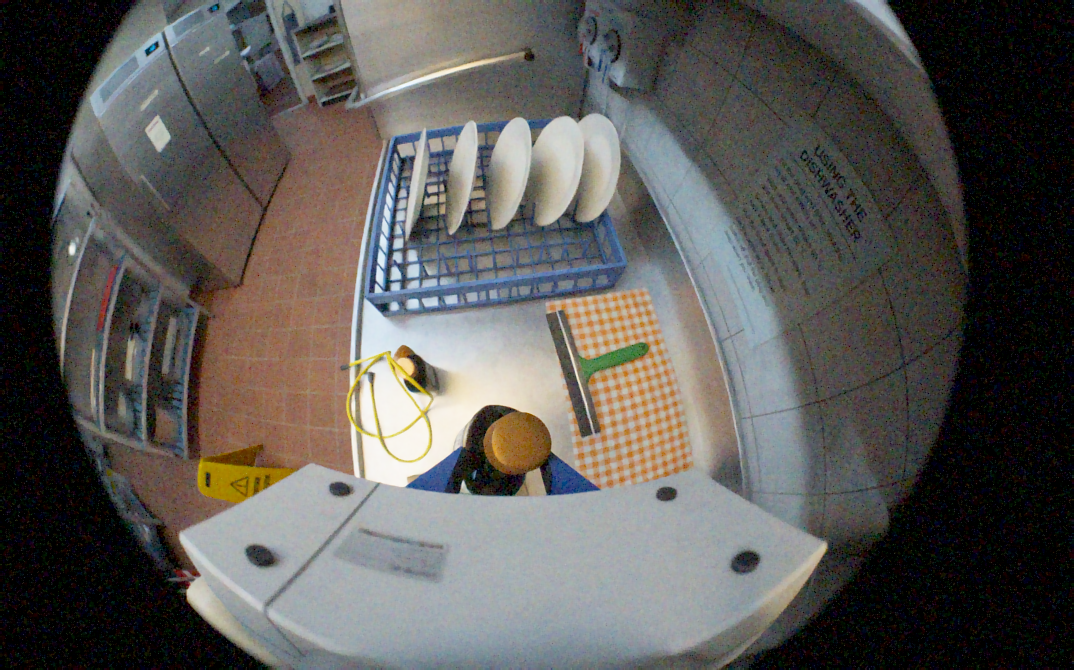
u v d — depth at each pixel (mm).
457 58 672
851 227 148
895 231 83
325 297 1559
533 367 524
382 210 605
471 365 525
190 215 1028
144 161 529
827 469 132
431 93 758
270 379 1274
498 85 772
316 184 2070
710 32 278
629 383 502
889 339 89
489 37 628
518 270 626
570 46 671
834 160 155
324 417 1208
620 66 463
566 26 613
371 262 520
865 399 109
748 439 315
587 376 499
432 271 624
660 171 553
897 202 74
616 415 473
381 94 688
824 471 136
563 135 582
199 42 638
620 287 606
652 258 620
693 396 474
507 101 828
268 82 3580
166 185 768
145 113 416
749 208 323
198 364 1229
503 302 581
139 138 433
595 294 598
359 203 1933
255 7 4562
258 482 769
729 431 353
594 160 597
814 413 191
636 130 611
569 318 571
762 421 291
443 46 631
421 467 426
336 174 2117
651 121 539
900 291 78
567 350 529
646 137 576
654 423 460
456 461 119
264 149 1826
